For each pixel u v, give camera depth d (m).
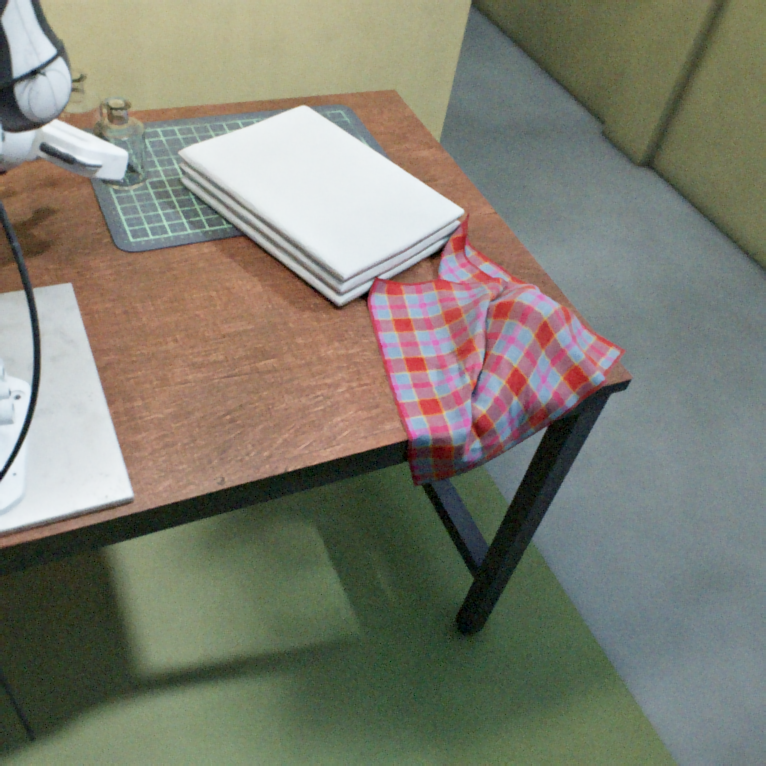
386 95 1.411
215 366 0.927
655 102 2.762
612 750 1.459
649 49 2.731
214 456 0.842
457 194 1.238
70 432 0.823
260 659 1.474
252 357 0.945
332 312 1.017
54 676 1.399
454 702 1.475
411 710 1.453
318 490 1.741
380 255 1.011
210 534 1.630
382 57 1.489
